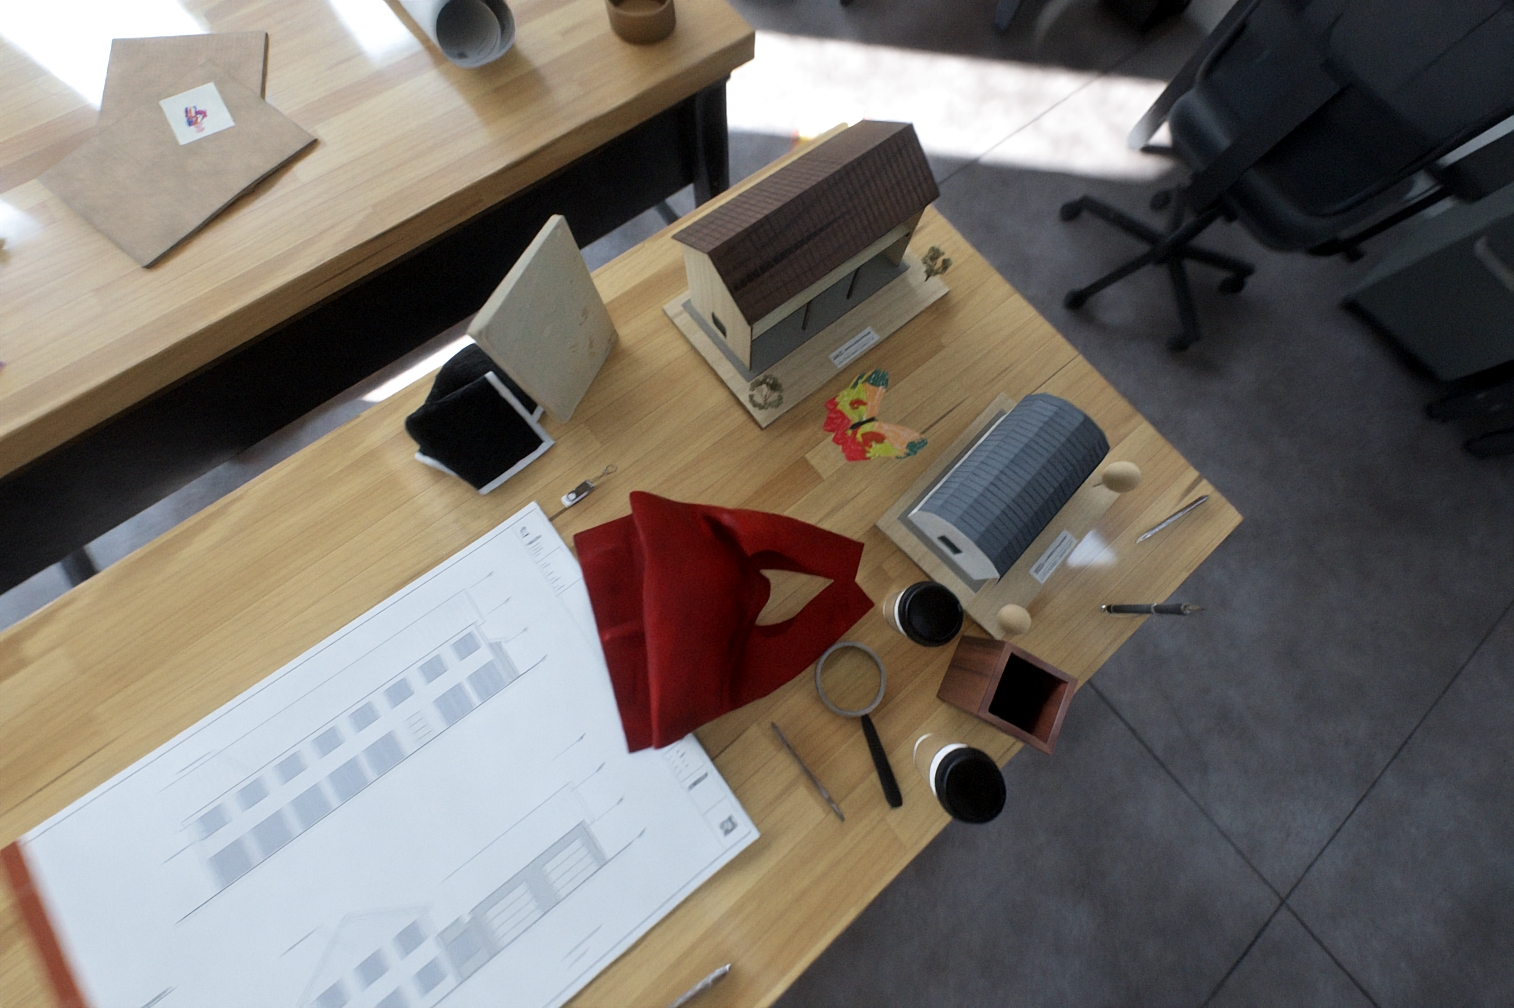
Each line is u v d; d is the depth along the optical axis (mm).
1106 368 1540
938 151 1702
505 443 586
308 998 465
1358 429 1540
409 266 798
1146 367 1549
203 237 646
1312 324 1623
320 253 650
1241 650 1356
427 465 592
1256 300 1632
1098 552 614
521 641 549
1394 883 1240
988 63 1811
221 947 470
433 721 526
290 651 536
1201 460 1484
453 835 503
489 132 710
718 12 788
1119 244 1654
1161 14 1903
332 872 490
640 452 611
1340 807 1275
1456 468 1527
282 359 785
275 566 556
